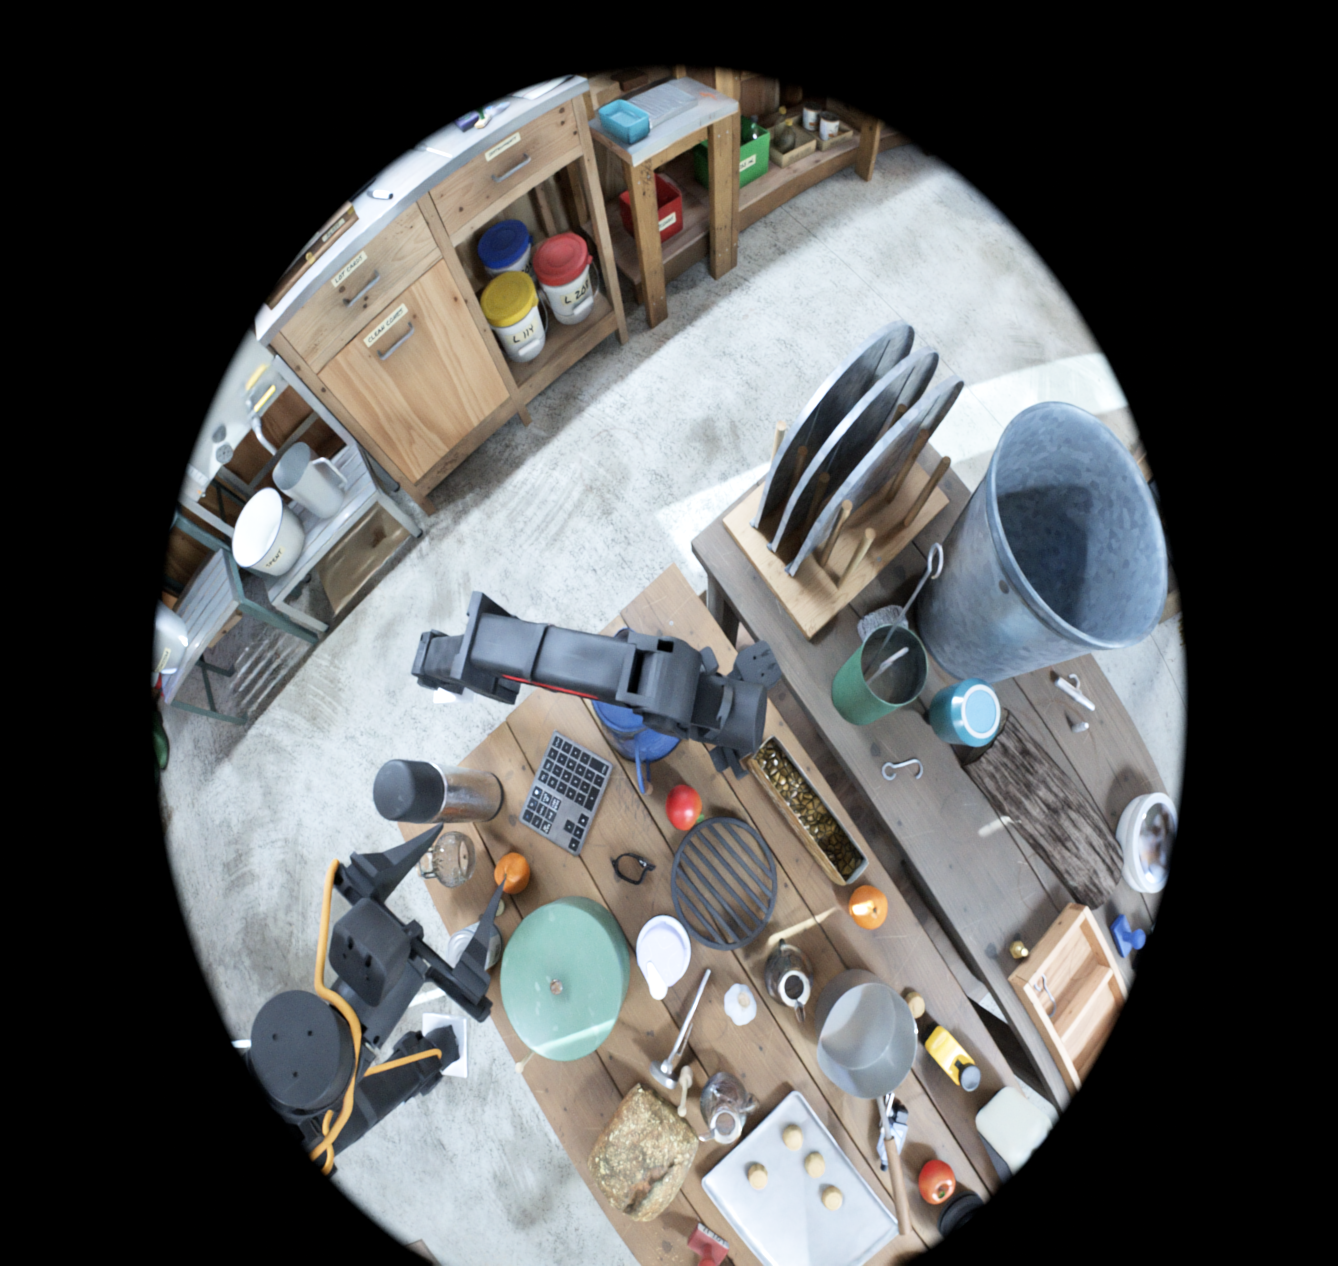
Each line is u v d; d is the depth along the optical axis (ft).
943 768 2.588
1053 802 2.298
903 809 2.574
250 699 5.819
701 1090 2.343
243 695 5.844
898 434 2.013
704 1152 2.284
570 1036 2.186
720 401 5.811
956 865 2.492
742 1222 2.186
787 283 6.053
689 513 5.587
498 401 5.452
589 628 5.467
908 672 2.346
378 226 3.180
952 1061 2.088
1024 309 5.679
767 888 2.434
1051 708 2.573
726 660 2.717
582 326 5.604
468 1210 4.479
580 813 2.625
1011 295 5.737
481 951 1.207
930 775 2.589
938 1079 2.225
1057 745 2.535
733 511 2.908
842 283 5.977
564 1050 2.178
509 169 3.619
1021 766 2.350
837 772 4.447
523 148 3.539
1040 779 2.323
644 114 3.941
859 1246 2.090
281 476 4.558
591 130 4.259
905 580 2.791
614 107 4.064
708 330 6.025
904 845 2.542
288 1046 0.767
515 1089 4.684
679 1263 2.181
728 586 2.895
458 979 1.140
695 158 5.642
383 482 6.148
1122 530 1.895
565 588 5.583
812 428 2.270
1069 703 2.565
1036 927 2.383
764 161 5.678
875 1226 2.103
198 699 5.945
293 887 5.303
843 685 2.475
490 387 5.238
